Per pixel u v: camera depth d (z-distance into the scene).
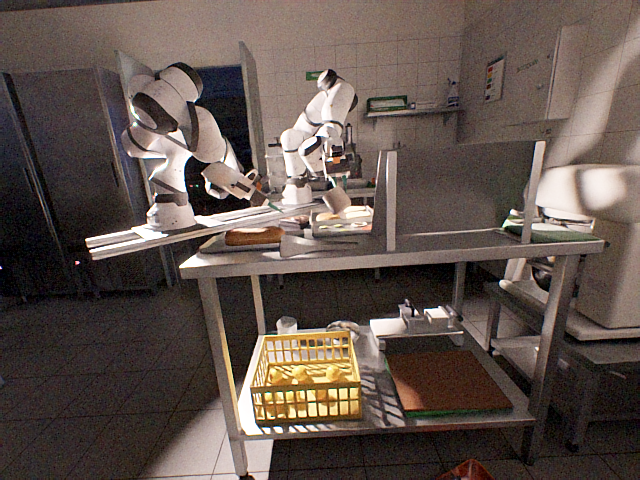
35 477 1.121
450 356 1.263
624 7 1.290
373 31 2.615
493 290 1.445
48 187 2.299
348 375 1.224
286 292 2.543
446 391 1.082
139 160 2.446
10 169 2.258
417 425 0.987
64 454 1.205
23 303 2.684
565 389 1.194
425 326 1.417
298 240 0.865
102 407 1.433
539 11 1.755
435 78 2.724
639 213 0.882
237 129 6.982
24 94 2.107
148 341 1.957
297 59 2.674
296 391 1.096
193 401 1.431
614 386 1.193
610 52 1.361
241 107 6.823
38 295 2.842
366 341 1.449
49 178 2.279
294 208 1.386
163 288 2.806
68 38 2.620
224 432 1.255
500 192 0.828
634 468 1.014
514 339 1.522
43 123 2.164
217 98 6.765
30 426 1.352
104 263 2.485
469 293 2.309
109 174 2.272
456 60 2.682
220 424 1.294
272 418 1.025
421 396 1.067
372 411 1.052
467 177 0.788
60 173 2.268
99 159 2.239
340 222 1.142
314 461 1.109
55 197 2.322
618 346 0.993
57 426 1.342
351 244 0.830
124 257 2.510
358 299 2.333
